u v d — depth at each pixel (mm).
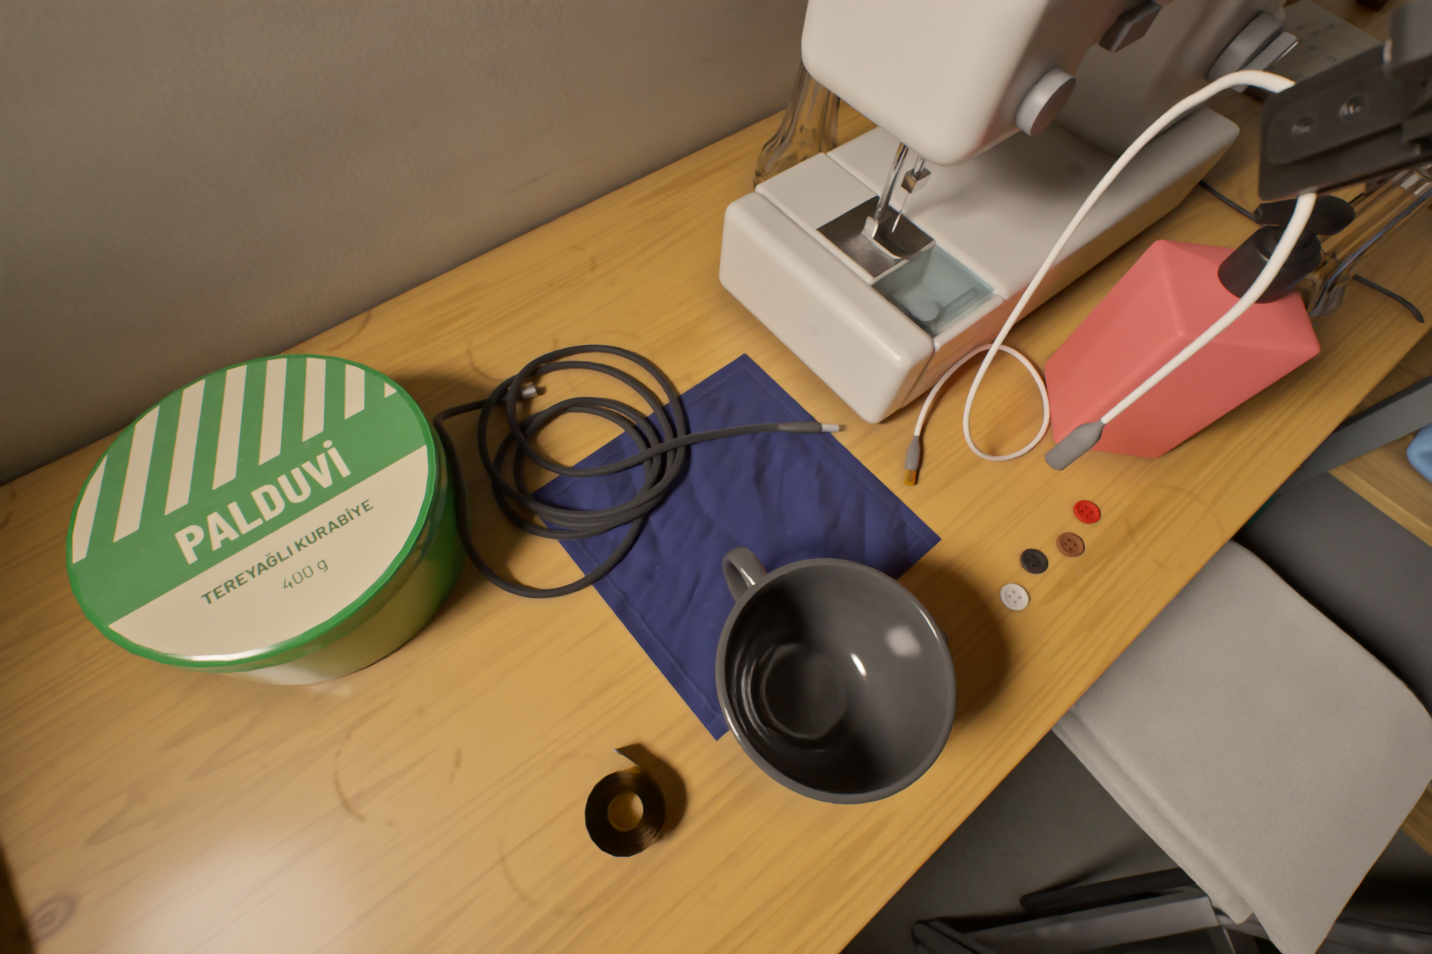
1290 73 659
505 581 382
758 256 428
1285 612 668
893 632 338
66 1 274
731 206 428
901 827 338
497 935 310
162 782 335
